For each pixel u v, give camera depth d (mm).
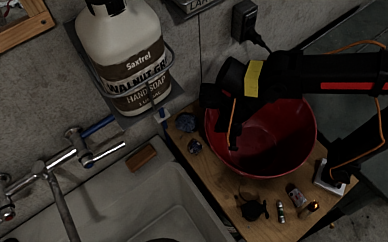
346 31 1033
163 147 875
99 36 399
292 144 754
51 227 763
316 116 847
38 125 585
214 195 746
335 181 692
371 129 525
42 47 475
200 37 719
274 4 823
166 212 1078
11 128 546
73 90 581
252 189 748
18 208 729
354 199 847
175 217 1067
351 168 613
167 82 535
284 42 1034
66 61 524
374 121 521
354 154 574
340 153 613
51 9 441
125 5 399
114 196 801
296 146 733
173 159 855
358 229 1492
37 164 601
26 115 548
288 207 717
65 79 550
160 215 1069
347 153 586
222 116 665
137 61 441
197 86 871
